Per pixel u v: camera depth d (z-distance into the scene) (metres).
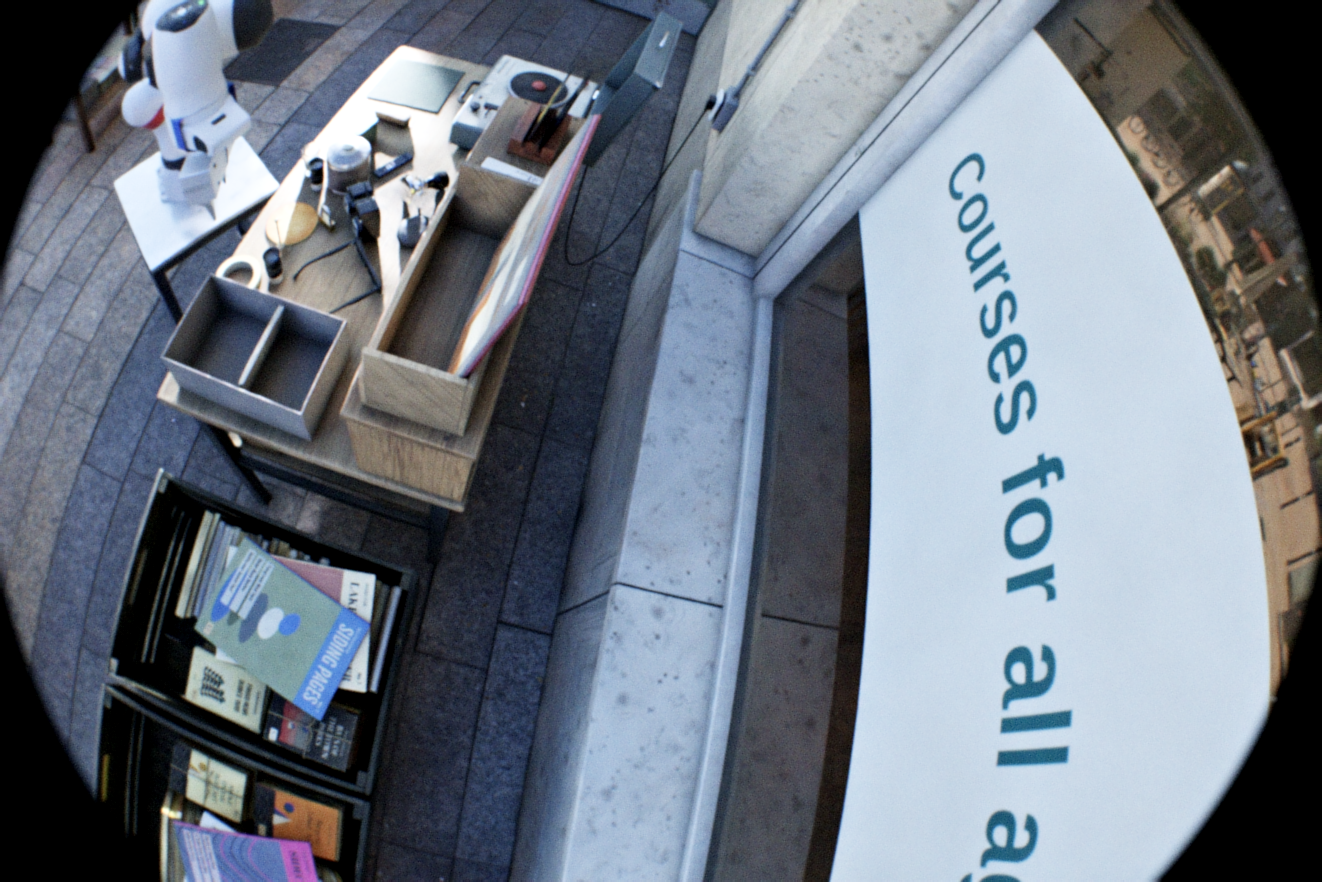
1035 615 0.569
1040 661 0.536
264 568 0.861
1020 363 0.710
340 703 0.908
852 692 1.284
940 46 0.969
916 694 0.703
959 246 0.896
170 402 0.839
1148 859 0.283
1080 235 0.631
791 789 1.138
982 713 0.584
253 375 0.888
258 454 1.199
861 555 1.439
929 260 0.972
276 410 0.842
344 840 0.836
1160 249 0.494
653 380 1.415
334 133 1.182
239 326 0.942
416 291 0.843
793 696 1.229
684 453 1.364
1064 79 0.671
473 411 0.818
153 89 0.771
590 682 1.200
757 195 1.486
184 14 0.354
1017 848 0.438
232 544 0.874
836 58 1.080
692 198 1.707
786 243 1.505
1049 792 0.441
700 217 1.604
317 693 0.820
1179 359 0.456
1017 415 0.694
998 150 0.828
